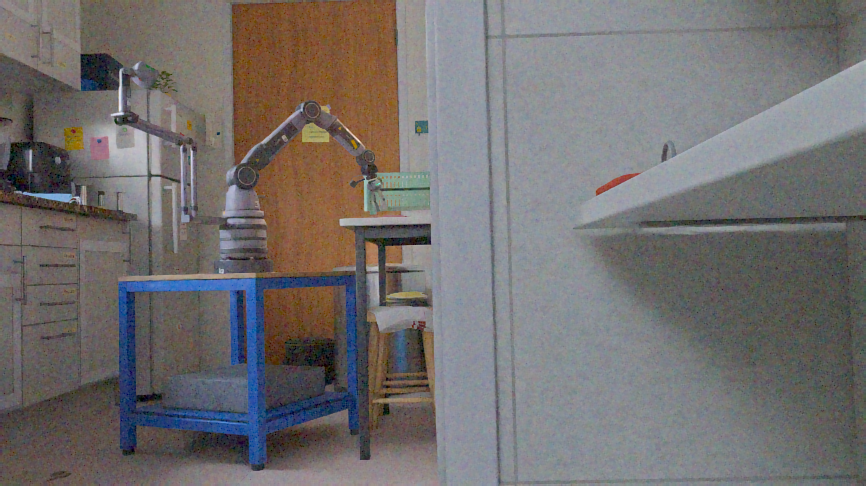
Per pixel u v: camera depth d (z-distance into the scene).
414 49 4.373
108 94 3.792
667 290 0.700
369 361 2.583
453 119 0.701
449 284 0.696
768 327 0.696
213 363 4.337
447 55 0.703
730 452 0.693
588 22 0.710
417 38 4.375
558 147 0.707
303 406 2.613
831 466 0.690
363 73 4.376
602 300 0.701
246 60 4.396
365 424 2.479
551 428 0.698
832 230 0.698
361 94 4.372
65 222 3.084
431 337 2.604
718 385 0.696
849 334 0.694
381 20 4.385
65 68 3.573
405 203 3.131
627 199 0.455
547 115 0.708
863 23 0.659
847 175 0.296
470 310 0.694
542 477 0.696
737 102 0.704
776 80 0.704
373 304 3.768
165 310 3.784
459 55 0.703
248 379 2.387
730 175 0.290
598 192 0.559
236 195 2.731
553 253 0.704
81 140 3.787
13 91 3.688
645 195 0.413
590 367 0.699
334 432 2.915
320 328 4.330
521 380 0.700
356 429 2.859
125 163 3.778
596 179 0.705
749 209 0.473
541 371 0.700
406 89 4.356
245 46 4.399
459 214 0.698
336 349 3.896
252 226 2.716
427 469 2.338
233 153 4.378
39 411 2.977
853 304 0.688
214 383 2.562
